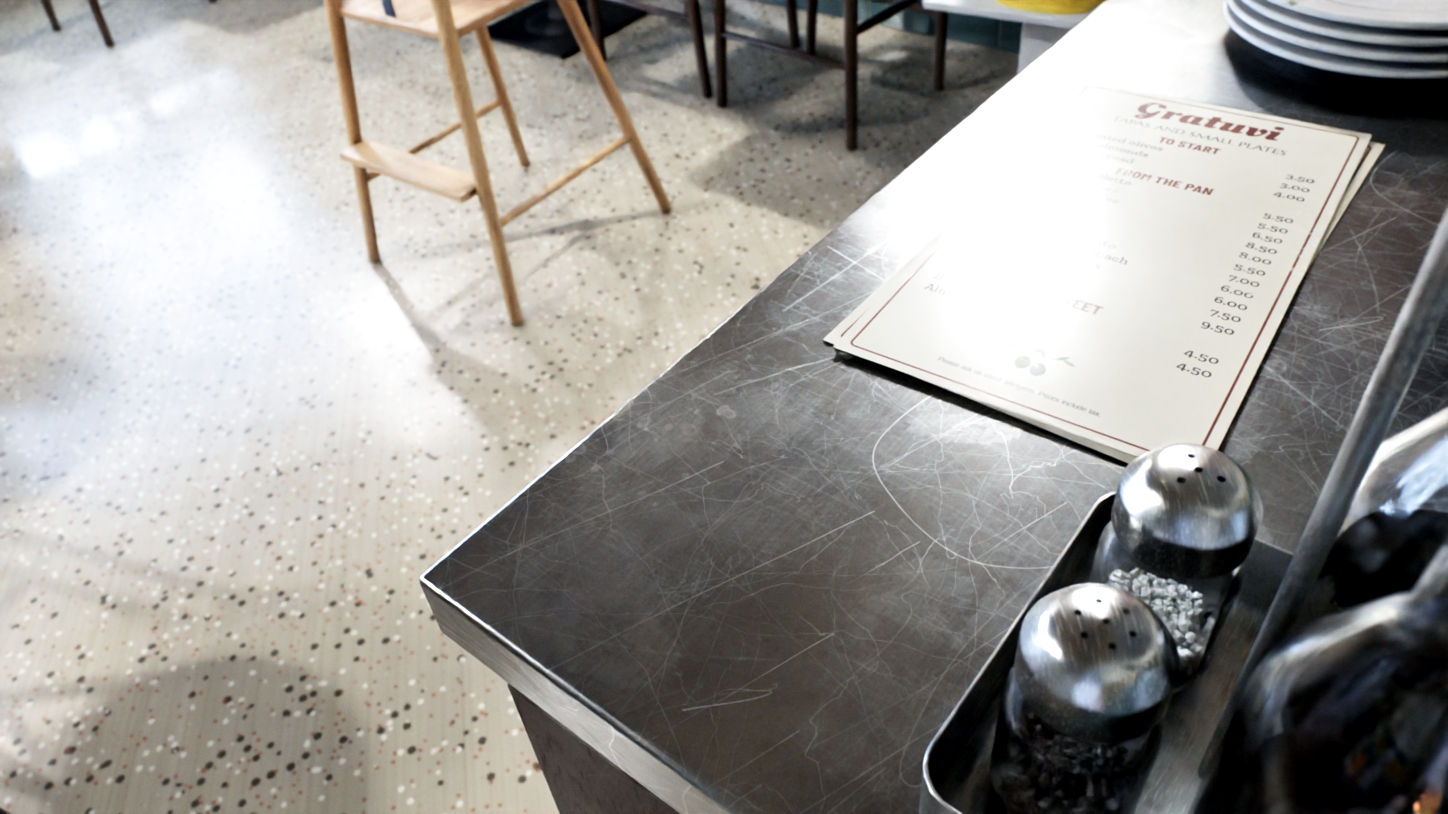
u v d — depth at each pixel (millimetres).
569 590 375
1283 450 391
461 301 2100
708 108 2647
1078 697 237
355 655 1459
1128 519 280
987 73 2643
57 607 1582
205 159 2727
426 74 3002
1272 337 436
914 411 428
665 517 398
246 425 1870
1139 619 242
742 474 411
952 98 2557
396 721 1371
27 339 2159
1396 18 560
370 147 2033
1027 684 250
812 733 323
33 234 2509
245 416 1890
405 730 1359
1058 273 485
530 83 2877
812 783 310
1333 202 507
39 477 1819
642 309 2016
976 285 484
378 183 2522
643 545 388
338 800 1292
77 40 3550
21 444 1895
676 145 2513
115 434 1889
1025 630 252
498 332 2007
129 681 1463
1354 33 571
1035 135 585
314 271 2245
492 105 2318
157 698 1436
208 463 1802
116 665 1487
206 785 1325
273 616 1527
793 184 2318
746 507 397
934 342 456
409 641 1468
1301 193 515
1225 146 556
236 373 1993
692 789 318
